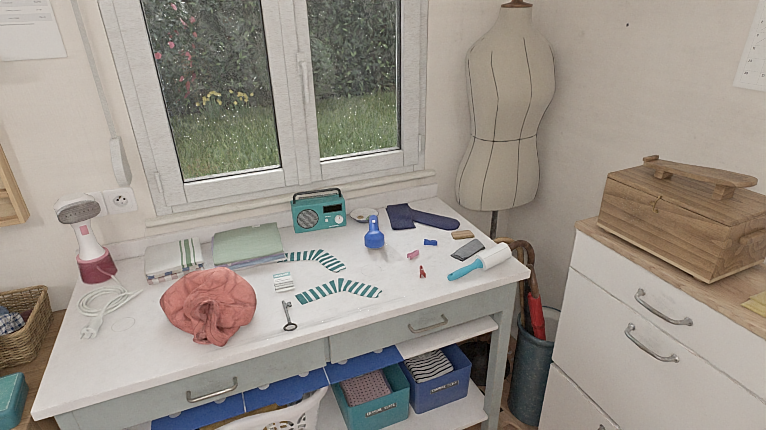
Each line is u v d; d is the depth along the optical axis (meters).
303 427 1.521
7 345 1.194
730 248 0.998
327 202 1.589
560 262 1.833
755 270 1.088
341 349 1.229
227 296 1.148
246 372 1.137
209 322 1.091
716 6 1.122
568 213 1.738
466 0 1.593
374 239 1.466
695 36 1.181
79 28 1.187
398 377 1.702
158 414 1.087
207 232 1.553
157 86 1.318
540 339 1.675
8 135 1.244
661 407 1.177
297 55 1.412
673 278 1.069
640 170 1.224
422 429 1.632
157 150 1.389
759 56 1.051
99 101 1.293
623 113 1.427
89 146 1.330
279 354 1.154
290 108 1.482
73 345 1.122
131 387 1.010
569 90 1.617
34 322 1.265
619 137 1.458
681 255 1.069
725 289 1.023
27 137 1.263
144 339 1.135
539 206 1.888
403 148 1.723
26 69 1.200
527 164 1.656
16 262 1.382
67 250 1.424
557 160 1.739
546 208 1.850
